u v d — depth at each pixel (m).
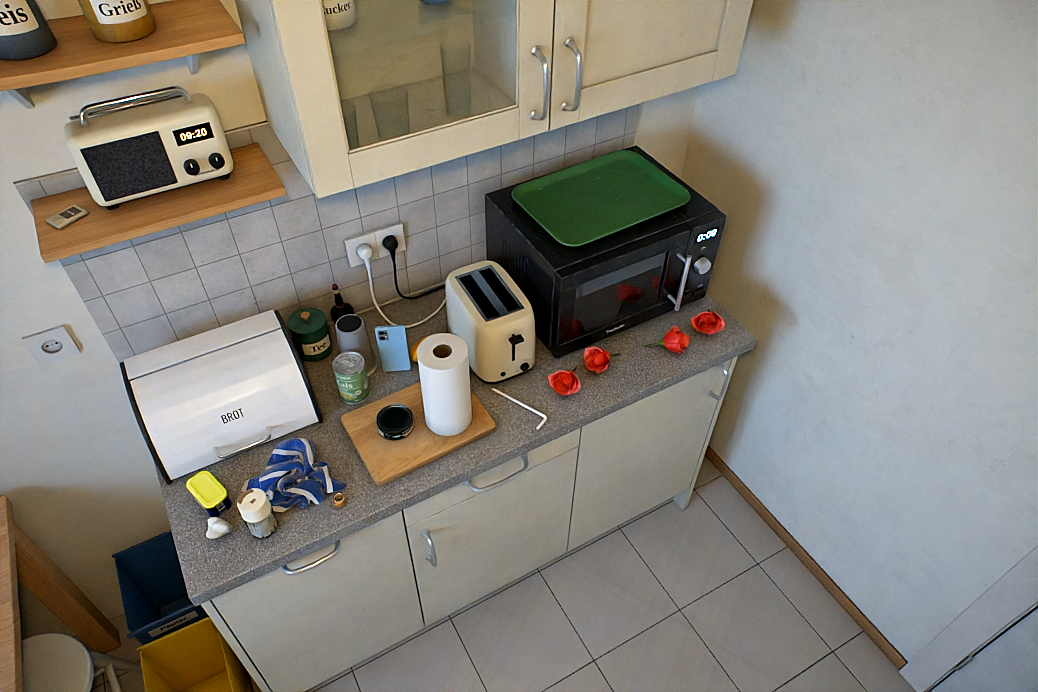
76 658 1.809
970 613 1.879
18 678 1.501
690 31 1.515
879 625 2.232
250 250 1.701
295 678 1.955
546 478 1.928
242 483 1.612
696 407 2.097
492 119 1.402
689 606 2.350
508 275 1.807
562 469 1.940
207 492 1.539
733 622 2.313
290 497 1.584
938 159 1.532
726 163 2.102
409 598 1.983
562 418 1.731
